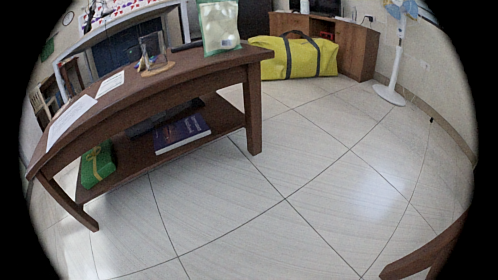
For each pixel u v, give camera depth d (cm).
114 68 177.1
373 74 141.4
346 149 73.5
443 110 77.3
